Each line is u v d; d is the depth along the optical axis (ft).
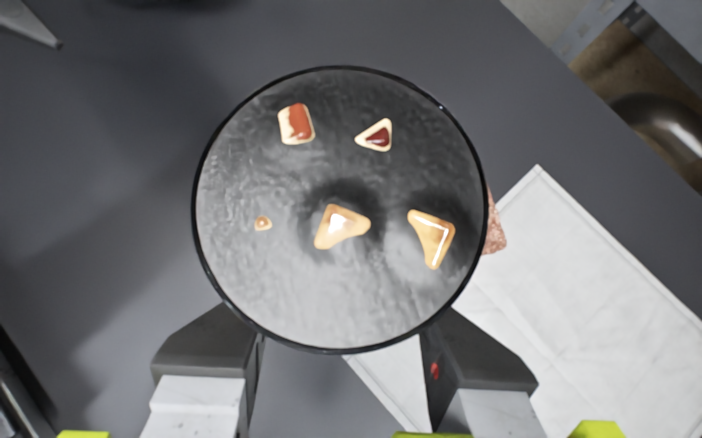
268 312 0.307
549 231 1.073
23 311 0.965
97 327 0.965
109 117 1.085
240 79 1.130
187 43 1.147
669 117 2.192
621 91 2.467
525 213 1.081
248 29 1.167
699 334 1.032
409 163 0.338
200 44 1.148
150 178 1.053
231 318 0.380
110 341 0.960
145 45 1.139
